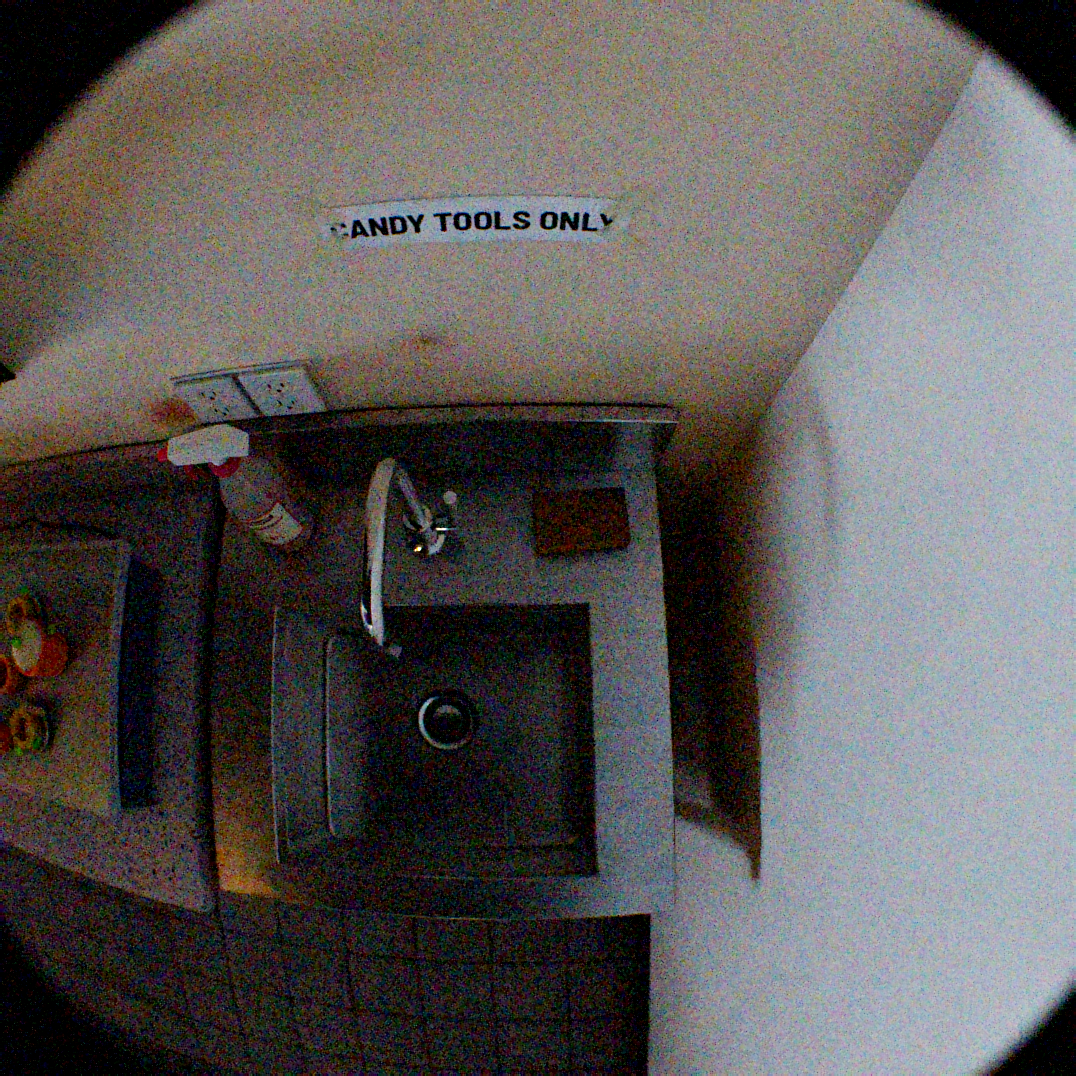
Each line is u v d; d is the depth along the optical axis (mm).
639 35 255
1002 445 305
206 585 775
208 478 787
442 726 939
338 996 1343
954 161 283
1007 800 283
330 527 793
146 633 688
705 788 984
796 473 644
